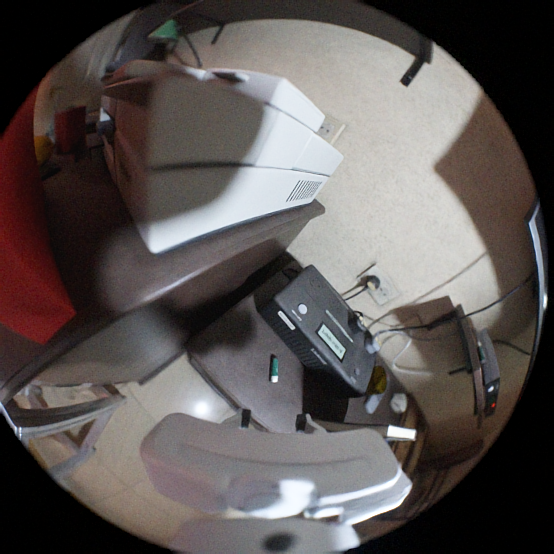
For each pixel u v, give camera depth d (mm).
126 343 178
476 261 178
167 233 113
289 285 334
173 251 142
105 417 297
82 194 123
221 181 112
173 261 136
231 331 321
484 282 167
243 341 319
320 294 356
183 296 218
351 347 306
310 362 308
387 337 435
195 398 597
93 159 161
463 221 181
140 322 171
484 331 138
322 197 405
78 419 135
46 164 103
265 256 398
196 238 150
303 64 212
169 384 586
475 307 197
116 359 185
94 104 529
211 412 585
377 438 74
